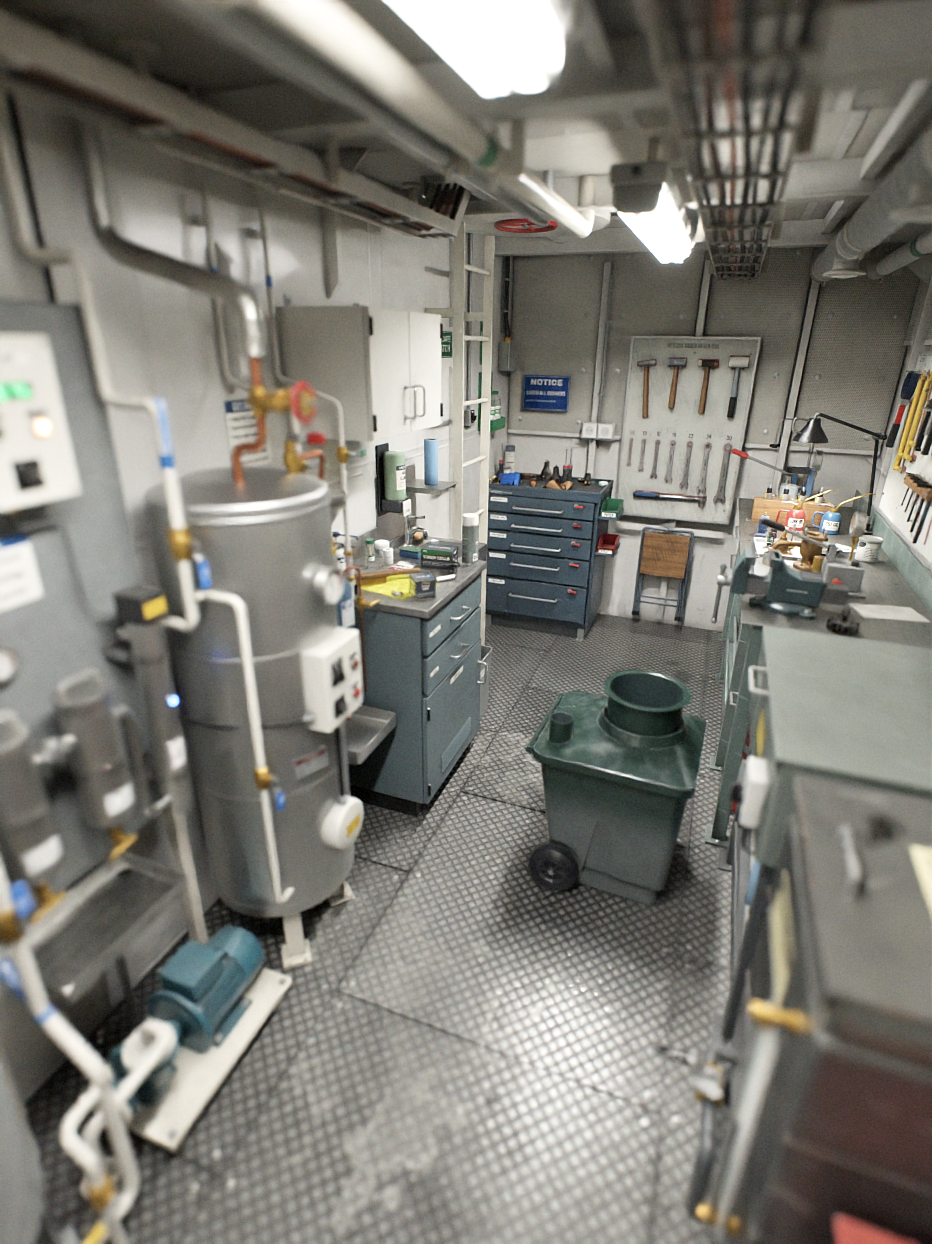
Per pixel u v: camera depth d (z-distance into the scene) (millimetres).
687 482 3965
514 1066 1688
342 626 2072
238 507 1407
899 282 3329
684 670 3786
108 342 1490
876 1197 960
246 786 1675
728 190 2187
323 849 1850
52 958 1333
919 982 883
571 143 1940
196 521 1406
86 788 1309
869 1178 952
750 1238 1099
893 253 2713
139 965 1881
